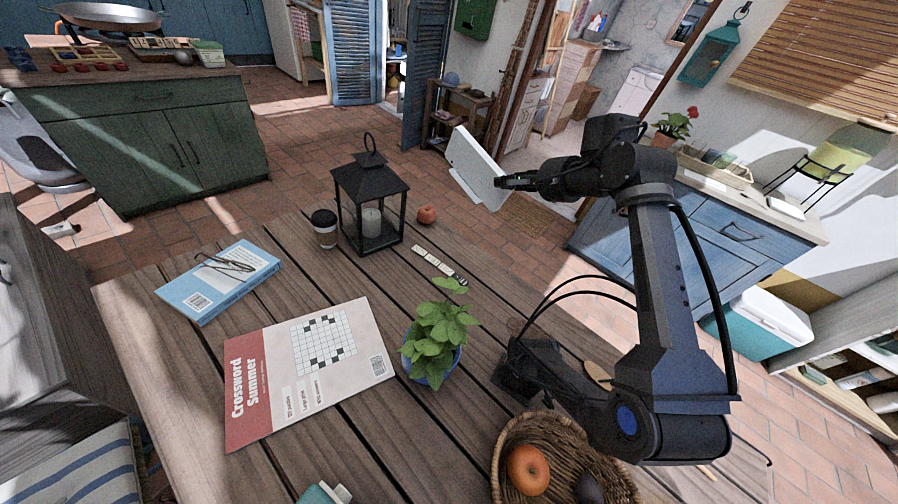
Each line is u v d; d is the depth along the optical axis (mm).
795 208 1387
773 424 1463
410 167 2576
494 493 432
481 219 2225
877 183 1349
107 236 1507
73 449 587
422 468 490
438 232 929
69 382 753
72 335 906
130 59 1393
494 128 2419
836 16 1199
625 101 4048
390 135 2952
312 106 3090
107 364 986
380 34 3031
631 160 311
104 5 1673
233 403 500
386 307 698
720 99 1557
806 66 1293
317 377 554
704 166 1502
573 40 3251
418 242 879
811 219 1366
